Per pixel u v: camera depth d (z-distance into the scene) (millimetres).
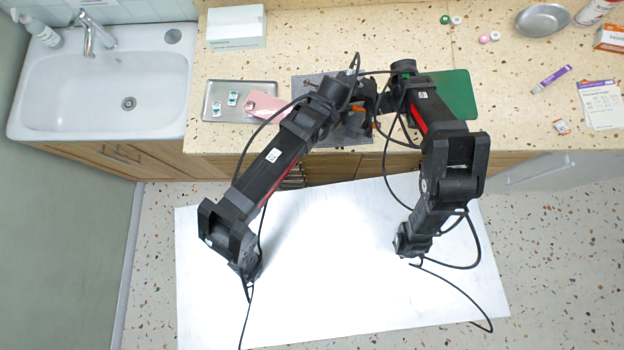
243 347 783
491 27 920
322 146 873
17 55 1092
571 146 813
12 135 1026
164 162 1334
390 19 959
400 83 633
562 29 898
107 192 1538
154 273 1706
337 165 1093
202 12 1022
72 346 1325
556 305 1492
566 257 1540
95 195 1458
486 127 846
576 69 864
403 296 779
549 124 832
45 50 1102
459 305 763
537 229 1584
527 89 863
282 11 1003
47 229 1208
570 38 889
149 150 1170
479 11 938
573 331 1458
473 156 476
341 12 982
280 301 803
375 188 854
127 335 1637
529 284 1525
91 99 1195
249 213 432
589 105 831
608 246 1535
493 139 836
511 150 829
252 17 913
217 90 947
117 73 1185
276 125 905
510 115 848
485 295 763
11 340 1069
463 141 448
